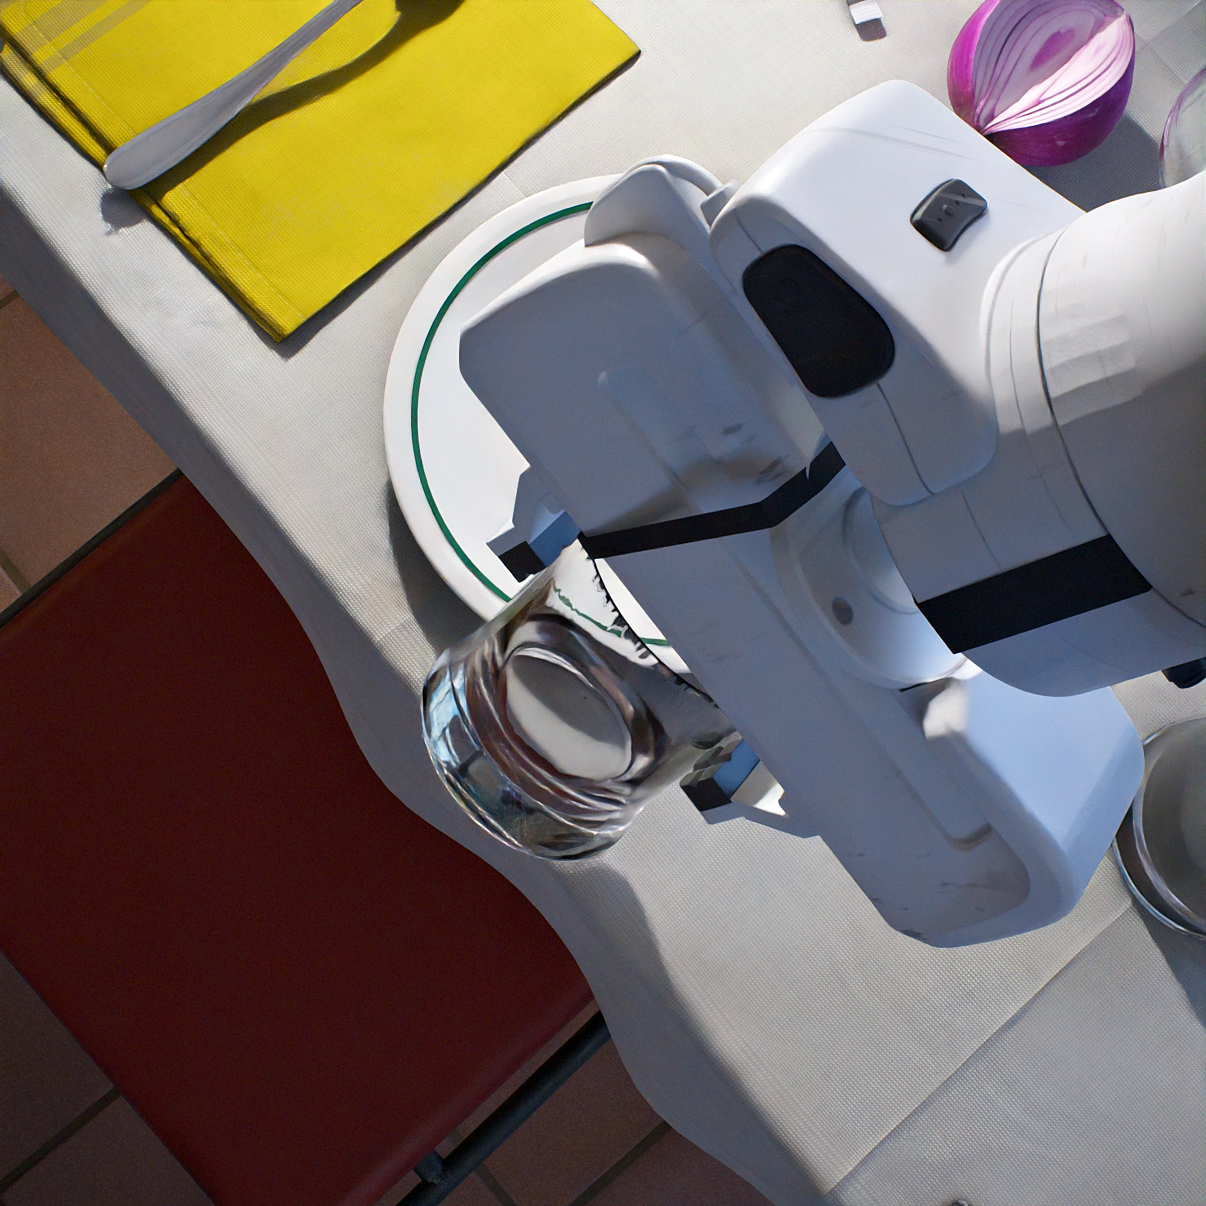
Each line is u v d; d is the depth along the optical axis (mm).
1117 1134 562
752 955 567
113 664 864
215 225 613
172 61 628
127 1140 1239
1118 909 581
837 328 299
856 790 394
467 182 625
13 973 1262
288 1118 818
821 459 349
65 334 729
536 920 850
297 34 618
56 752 851
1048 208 323
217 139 622
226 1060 822
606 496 383
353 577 588
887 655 355
